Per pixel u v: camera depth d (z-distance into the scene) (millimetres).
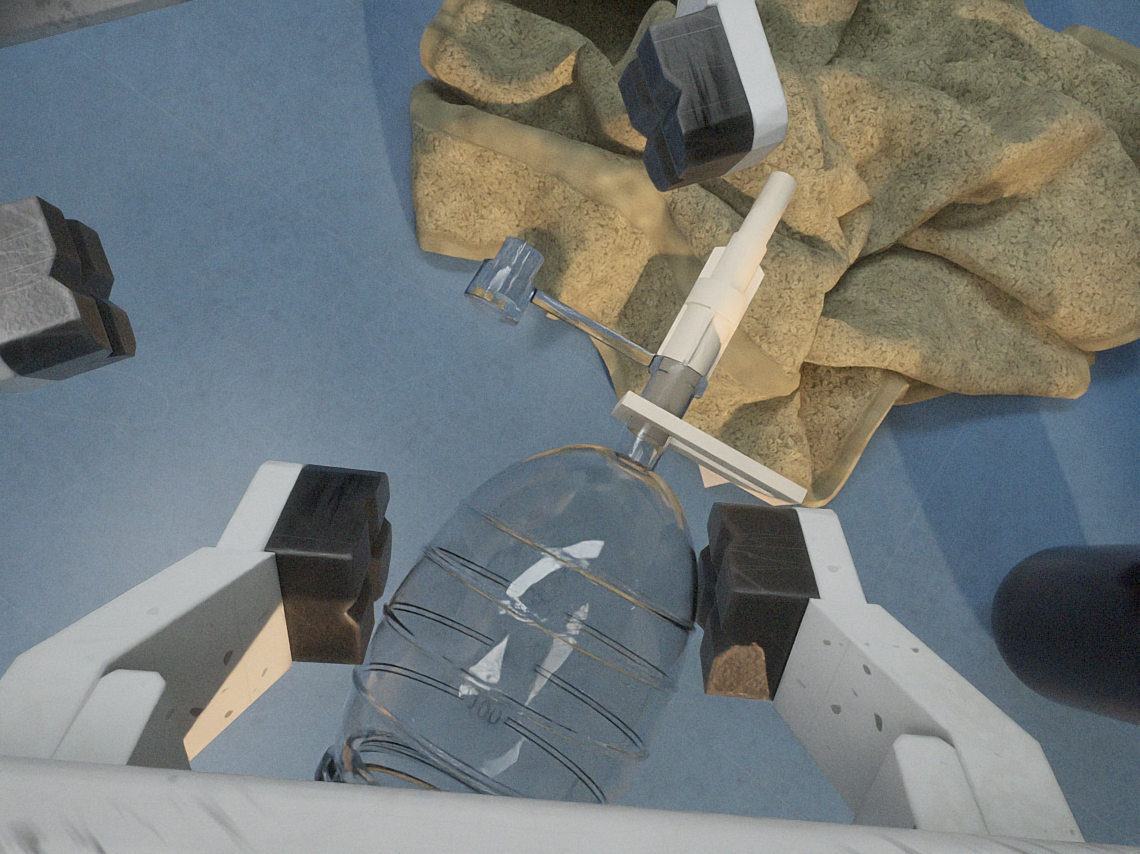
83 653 75
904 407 362
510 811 60
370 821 58
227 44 358
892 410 361
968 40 356
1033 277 337
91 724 70
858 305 337
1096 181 339
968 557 355
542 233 335
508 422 345
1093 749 348
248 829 56
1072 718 349
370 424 340
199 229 345
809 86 291
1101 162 340
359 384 342
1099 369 373
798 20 338
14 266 93
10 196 340
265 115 355
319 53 361
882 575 350
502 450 343
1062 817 70
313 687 323
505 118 321
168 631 80
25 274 93
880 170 342
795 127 287
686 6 118
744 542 97
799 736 97
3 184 340
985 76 345
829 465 342
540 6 369
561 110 339
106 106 349
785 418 334
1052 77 349
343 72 361
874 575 350
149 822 56
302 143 354
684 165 109
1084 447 367
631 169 313
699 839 59
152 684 73
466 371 347
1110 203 337
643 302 341
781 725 337
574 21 369
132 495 327
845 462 336
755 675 98
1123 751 349
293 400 338
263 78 357
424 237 344
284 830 57
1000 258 340
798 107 287
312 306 345
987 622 352
